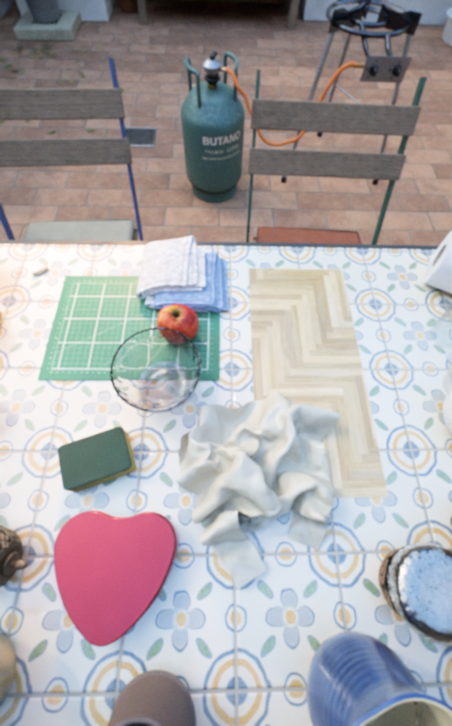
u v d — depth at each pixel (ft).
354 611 1.371
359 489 1.585
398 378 1.858
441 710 0.817
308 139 6.980
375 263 2.235
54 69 7.921
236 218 5.848
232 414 1.661
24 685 1.234
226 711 1.222
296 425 1.606
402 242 5.723
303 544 1.476
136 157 6.545
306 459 1.617
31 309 1.984
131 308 2.000
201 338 1.923
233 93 4.734
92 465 1.495
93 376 1.795
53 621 1.323
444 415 1.680
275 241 3.387
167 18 9.342
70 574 1.295
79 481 1.462
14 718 1.190
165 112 7.265
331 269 2.194
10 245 2.204
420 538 1.501
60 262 2.153
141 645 1.299
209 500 1.404
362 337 1.970
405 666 1.043
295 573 1.425
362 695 0.893
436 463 1.654
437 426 1.740
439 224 5.951
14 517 1.484
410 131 2.744
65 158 2.878
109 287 2.065
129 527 1.376
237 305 2.044
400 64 4.152
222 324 1.979
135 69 8.044
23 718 1.191
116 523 1.381
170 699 1.077
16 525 1.470
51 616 1.330
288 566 1.436
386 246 2.306
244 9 9.764
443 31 9.216
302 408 1.585
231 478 1.347
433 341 1.974
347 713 0.892
